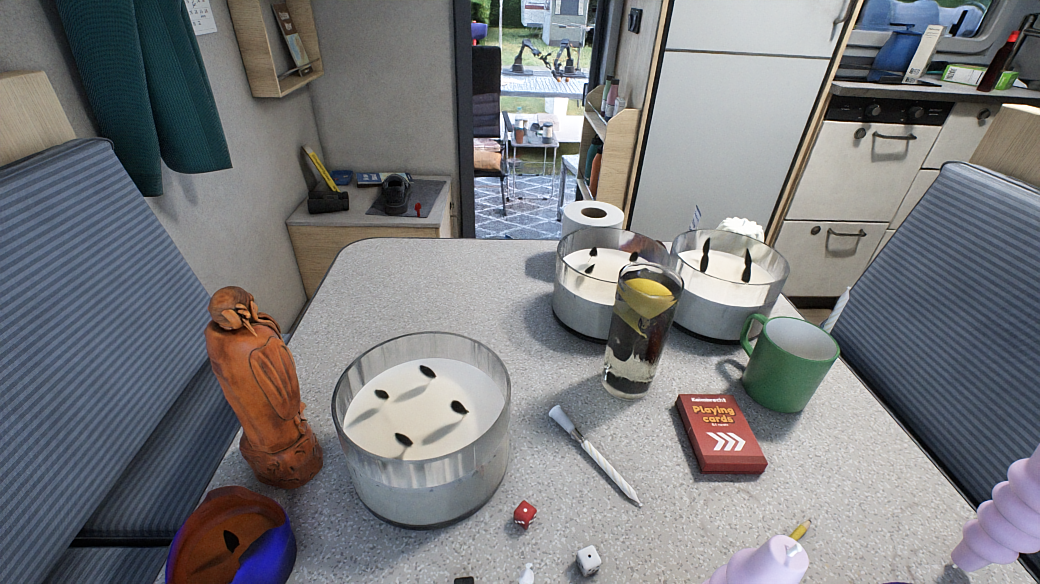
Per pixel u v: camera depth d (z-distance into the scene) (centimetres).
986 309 71.4
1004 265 69.9
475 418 40.5
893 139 148.6
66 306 62.4
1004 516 32.1
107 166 71.3
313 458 42.2
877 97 138.2
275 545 32.9
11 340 55.2
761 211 161.5
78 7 73.7
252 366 32.7
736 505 41.6
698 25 126.6
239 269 135.1
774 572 20.5
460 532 38.6
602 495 42.0
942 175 81.6
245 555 30.3
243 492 36.2
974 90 144.6
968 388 72.4
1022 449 64.3
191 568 33.0
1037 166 73.8
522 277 72.5
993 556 33.6
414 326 61.3
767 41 129.6
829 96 141.8
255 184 143.8
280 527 33.6
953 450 72.7
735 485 43.3
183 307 83.0
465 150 198.9
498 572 36.1
